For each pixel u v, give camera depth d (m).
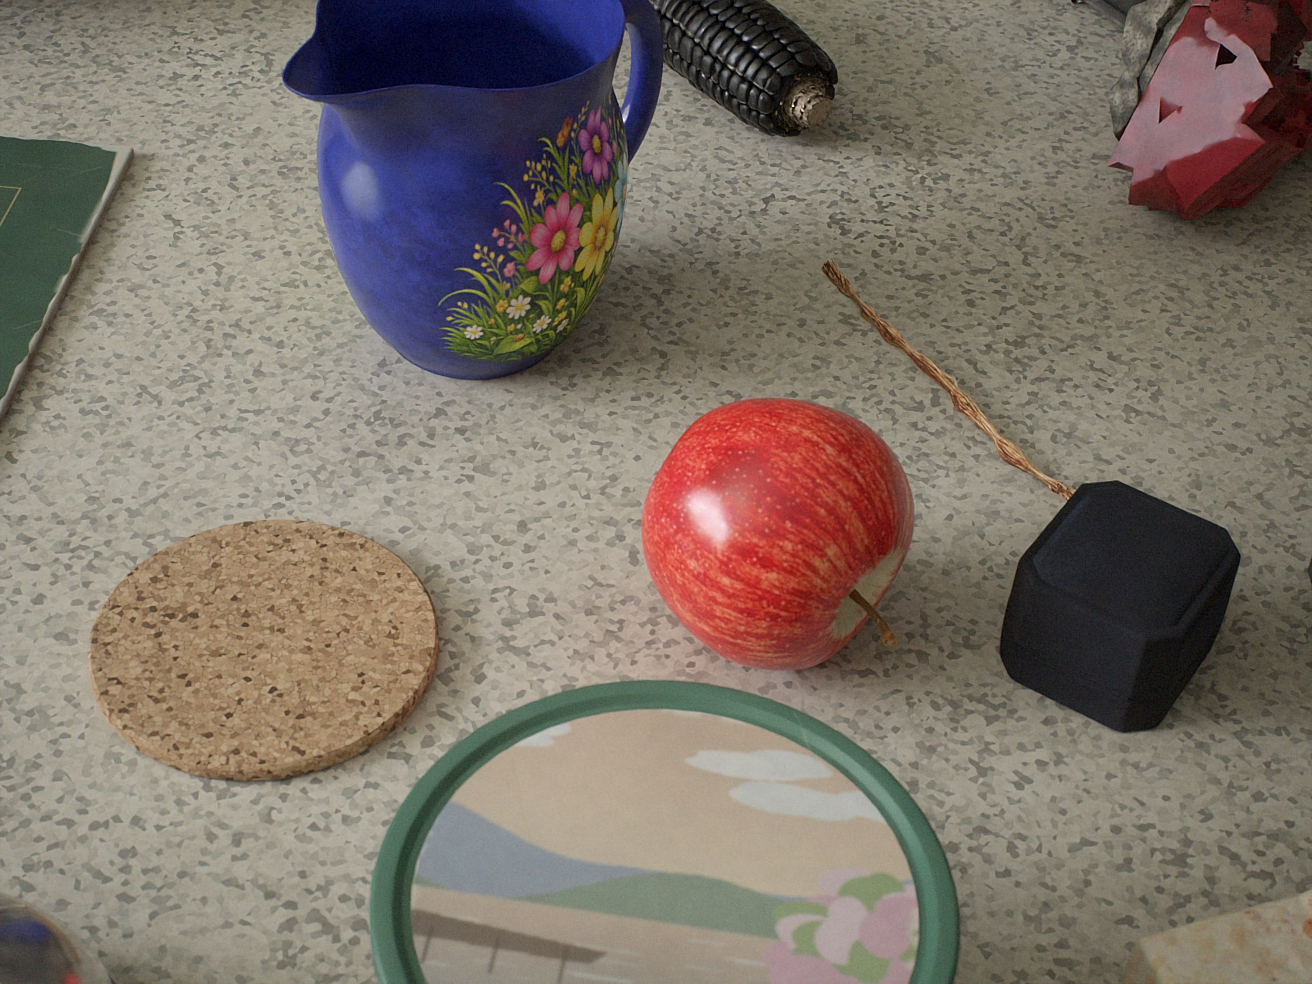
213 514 0.662
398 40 0.702
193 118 0.825
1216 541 0.611
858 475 0.579
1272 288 0.771
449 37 0.711
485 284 0.663
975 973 0.548
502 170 0.642
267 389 0.707
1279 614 0.648
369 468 0.680
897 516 0.587
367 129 0.633
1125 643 0.588
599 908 0.464
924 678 0.623
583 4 0.685
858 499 0.576
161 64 0.853
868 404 0.714
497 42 0.714
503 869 0.471
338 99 0.610
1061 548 0.606
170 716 0.593
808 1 0.910
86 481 0.671
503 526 0.663
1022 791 0.593
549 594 0.642
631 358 0.727
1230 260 0.783
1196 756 0.605
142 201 0.783
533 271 0.665
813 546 0.571
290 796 0.581
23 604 0.630
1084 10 0.913
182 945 0.544
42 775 0.583
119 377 0.709
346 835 0.572
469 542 0.657
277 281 0.751
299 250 0.765
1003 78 0.870
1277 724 0.615
